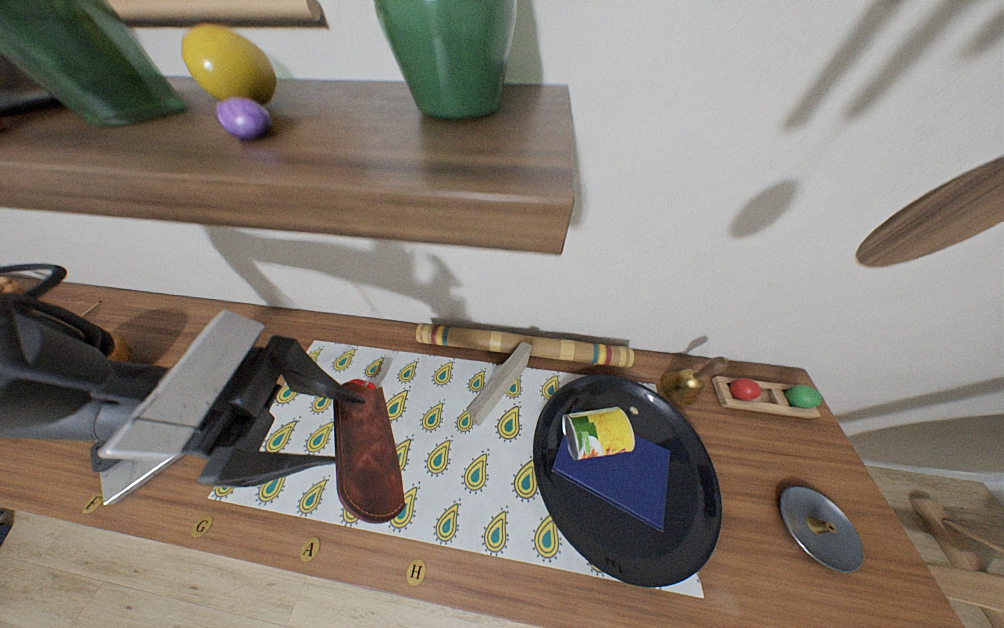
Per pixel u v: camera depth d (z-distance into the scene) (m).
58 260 0.690
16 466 0.487
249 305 0.722
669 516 0.422
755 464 0.476
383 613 0.892
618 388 0.550
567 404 0.534
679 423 0.500
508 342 0.565
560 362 0.606
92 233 0.566
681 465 0.466
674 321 0.525
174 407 0.143
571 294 0.503
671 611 0.367
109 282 0.754
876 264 0.166
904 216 0.140
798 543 0.410
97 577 0.954
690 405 0.542
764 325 0.495
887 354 0.513
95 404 0.170
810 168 0.278
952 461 0.966
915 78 0.216
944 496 1.074
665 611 0.367
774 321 0.482
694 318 0.508
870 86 0.223
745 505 0.440
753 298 0.443
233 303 0.727
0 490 0.464
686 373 0.521
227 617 0.890
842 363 0.560
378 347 0.636
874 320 0.444
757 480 0.461
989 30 0.192
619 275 0.444
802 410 0.515
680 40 0.217
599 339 0.622
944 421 0.712
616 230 0.373
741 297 0.445
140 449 0.129
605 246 0.399
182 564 0.973
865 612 0.365
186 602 0.913
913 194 0.284
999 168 0.118
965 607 0.887
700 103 0.248
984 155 0.249
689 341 0.575
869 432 0.853
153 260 0.621
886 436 0.860
